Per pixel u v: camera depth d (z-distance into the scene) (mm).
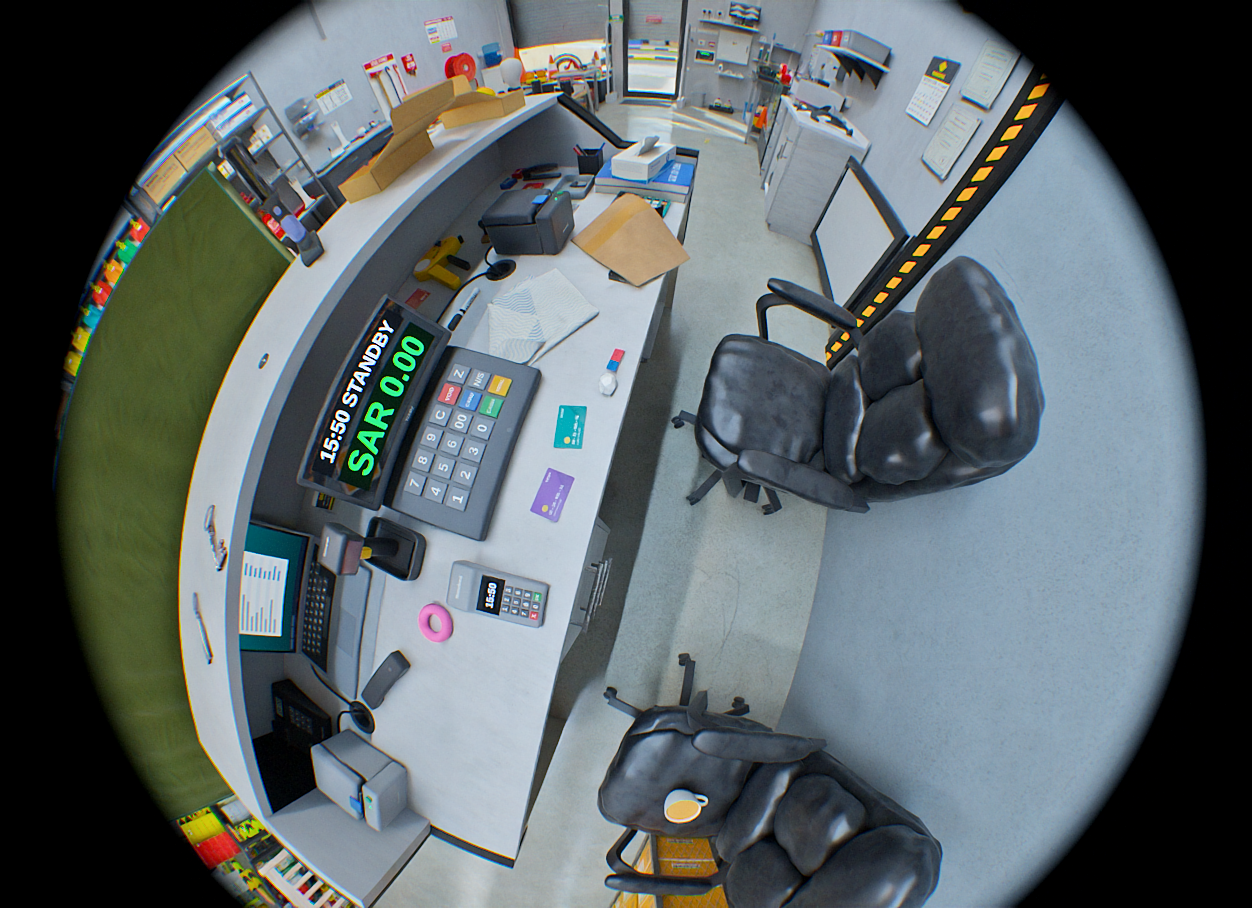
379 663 460
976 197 324
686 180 700
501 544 524
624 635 1184
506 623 492
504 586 476
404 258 641
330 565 314
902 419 519
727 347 907
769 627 1185
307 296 304
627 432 1377
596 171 757
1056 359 241
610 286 654
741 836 461
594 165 733
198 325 187
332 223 369
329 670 430
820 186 1253
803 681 1041
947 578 548
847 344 1260
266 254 287
